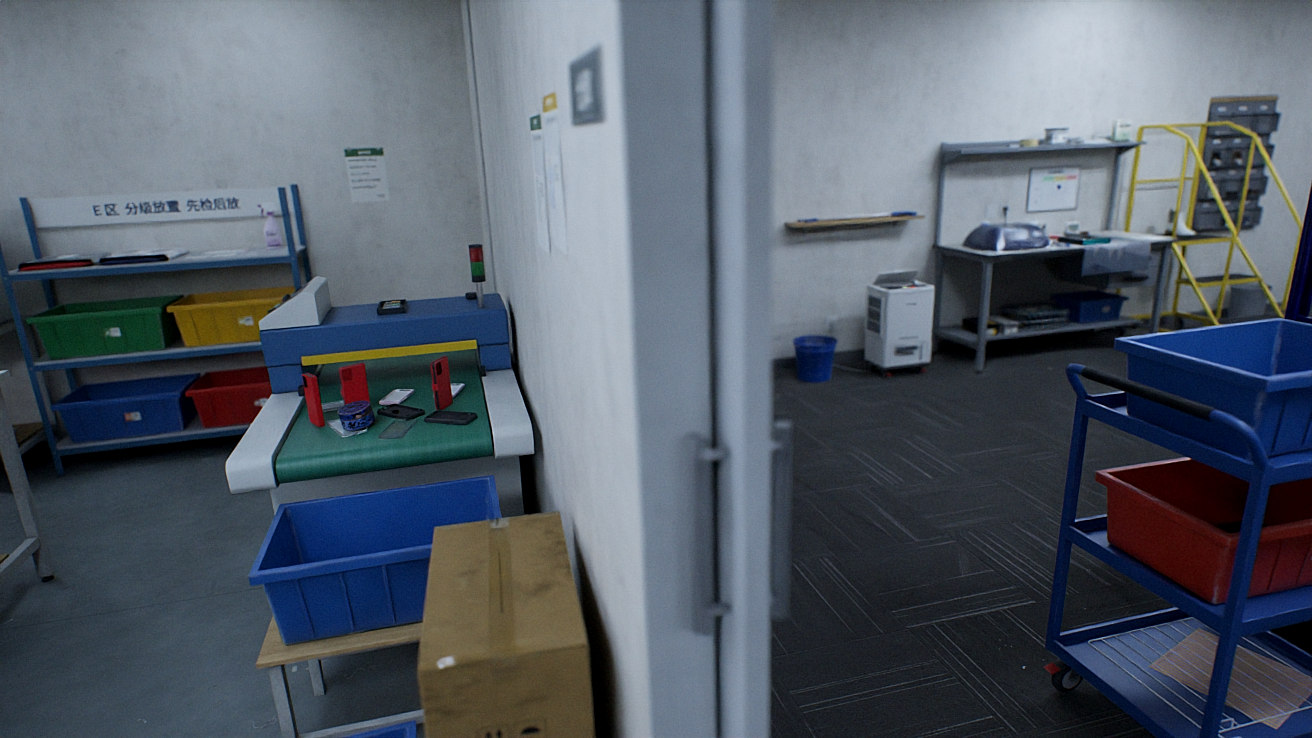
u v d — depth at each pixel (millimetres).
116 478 4043
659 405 1035
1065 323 5518
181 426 4212
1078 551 2988
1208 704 1756
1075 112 5524
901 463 3842
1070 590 2740
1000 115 5379
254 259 4058
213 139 4211
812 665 2406
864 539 3139
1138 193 5849
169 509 3660
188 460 4246
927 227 5470
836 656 2443
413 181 4526
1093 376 1881
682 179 961
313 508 2211
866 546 3085
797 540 3152
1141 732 2091
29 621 2805
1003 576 2842
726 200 945
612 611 1431
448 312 2881
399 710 2284
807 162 5112
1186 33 5582
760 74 857
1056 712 2174
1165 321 6247
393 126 4420
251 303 4103
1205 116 5816
